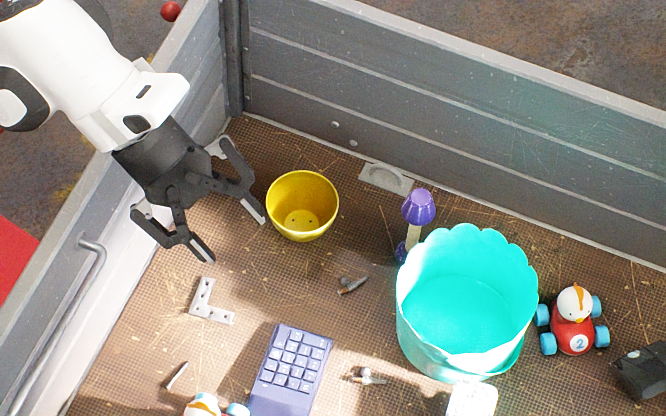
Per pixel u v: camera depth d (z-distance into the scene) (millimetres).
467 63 1860
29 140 2792
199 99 2003
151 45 2909
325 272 2050
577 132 1885
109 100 1487
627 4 2993
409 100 1980
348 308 2024
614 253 2080
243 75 2097
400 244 2061
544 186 2019
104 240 1841
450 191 2123
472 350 1994
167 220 2073
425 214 1928
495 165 2028
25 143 2788
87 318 1896
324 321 2013
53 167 2764
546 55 2924
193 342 1992
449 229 2090
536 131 1925
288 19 1940
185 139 1544
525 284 1957
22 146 2785
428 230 2088
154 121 1463
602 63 2918
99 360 1975
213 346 1990
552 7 2984
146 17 2943
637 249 2054
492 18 2966
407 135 2054
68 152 2781
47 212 2715
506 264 1982
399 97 1984
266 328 2005
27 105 1507
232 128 2164
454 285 2042
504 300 2035
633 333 2017
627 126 1832
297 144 2153
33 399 1808
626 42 2946
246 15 1970
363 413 1948
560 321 1988
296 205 2089
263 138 2157
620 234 2040
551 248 2079
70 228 1711
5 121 1547
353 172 2132
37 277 1675
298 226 2081
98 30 1494
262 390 1933
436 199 2114
